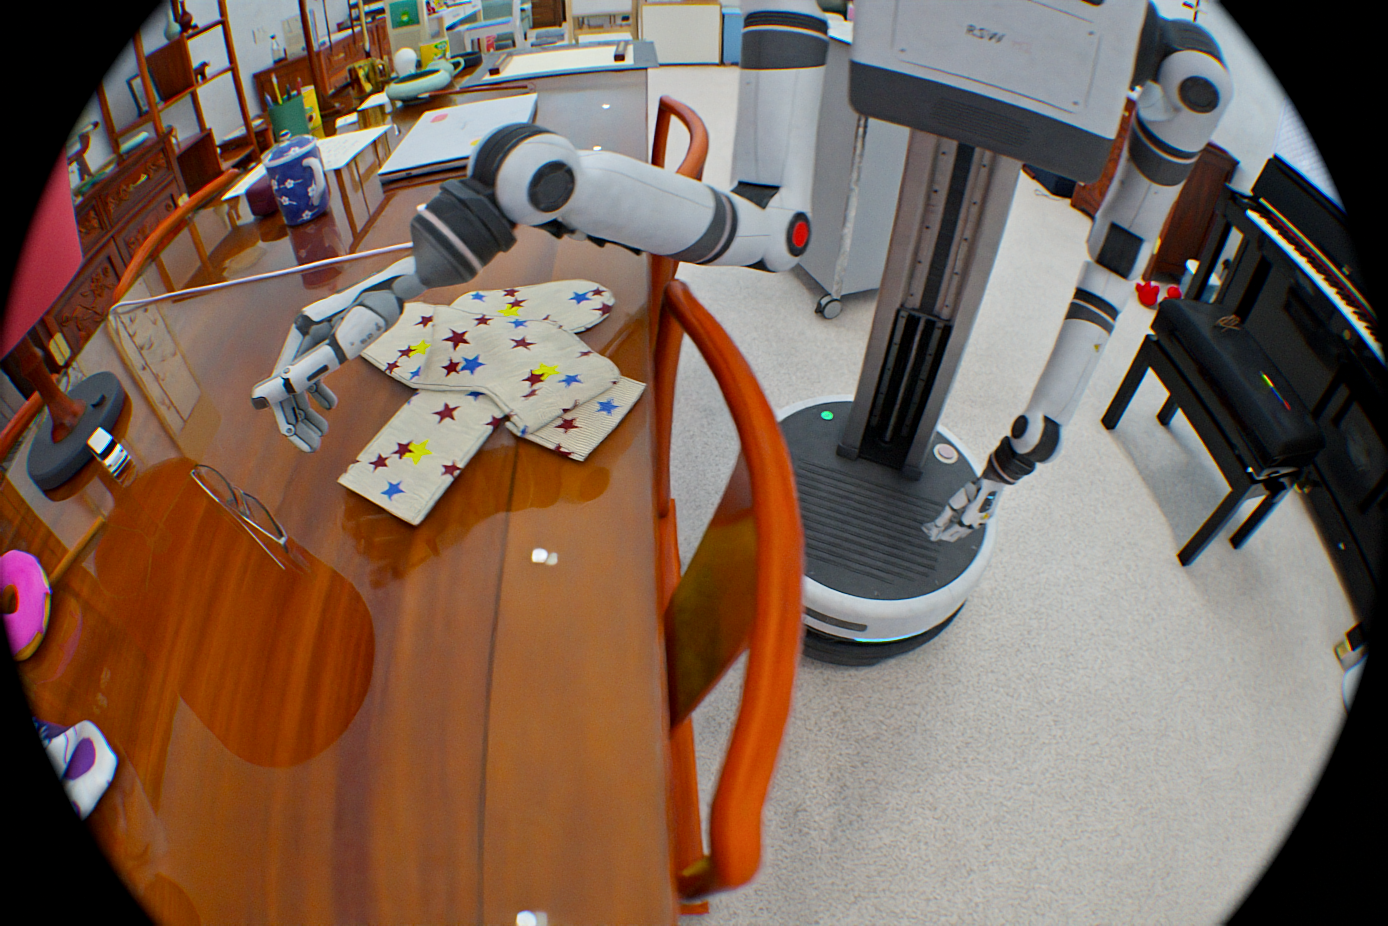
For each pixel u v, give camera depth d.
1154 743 0.995
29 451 0.437
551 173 0.365
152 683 0.294
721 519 0.565
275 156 0.618
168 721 0.279
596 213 0.419
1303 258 1.167
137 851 0.212
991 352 1.835
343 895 0.232
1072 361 0.729
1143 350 1.401
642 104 0.968
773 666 0.338
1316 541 1.305
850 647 1.078
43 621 0.285
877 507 1.109
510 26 3.981
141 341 0.562
